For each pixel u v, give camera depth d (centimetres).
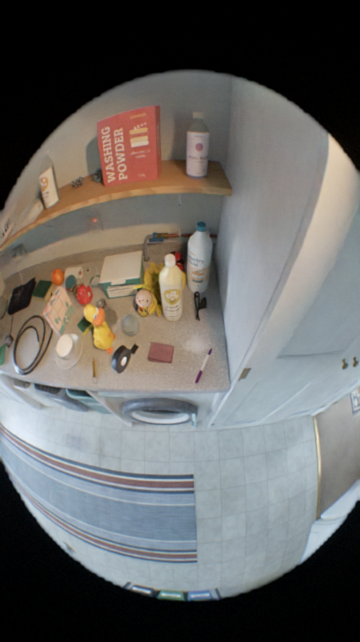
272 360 51.8
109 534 100.1
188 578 84.4
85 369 69.2
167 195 75.2
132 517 110.8
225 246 74.1
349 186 13.6
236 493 122.6
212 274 92.6
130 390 67.1
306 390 80.3
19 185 42.5
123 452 134.5
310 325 40.6
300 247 24.1
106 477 123.5
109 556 87.8
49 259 91.3
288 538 96.8
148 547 99.2
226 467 132.3
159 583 78.4
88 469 124.4
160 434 142.8
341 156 10.1
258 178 35.3
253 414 111.0
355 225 19.0
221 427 134.5
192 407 98.2
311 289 30.3
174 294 68.0
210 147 58.8
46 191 42.9
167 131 52.8
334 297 32.7
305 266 26.5
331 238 21.6
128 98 36.4
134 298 84.9
